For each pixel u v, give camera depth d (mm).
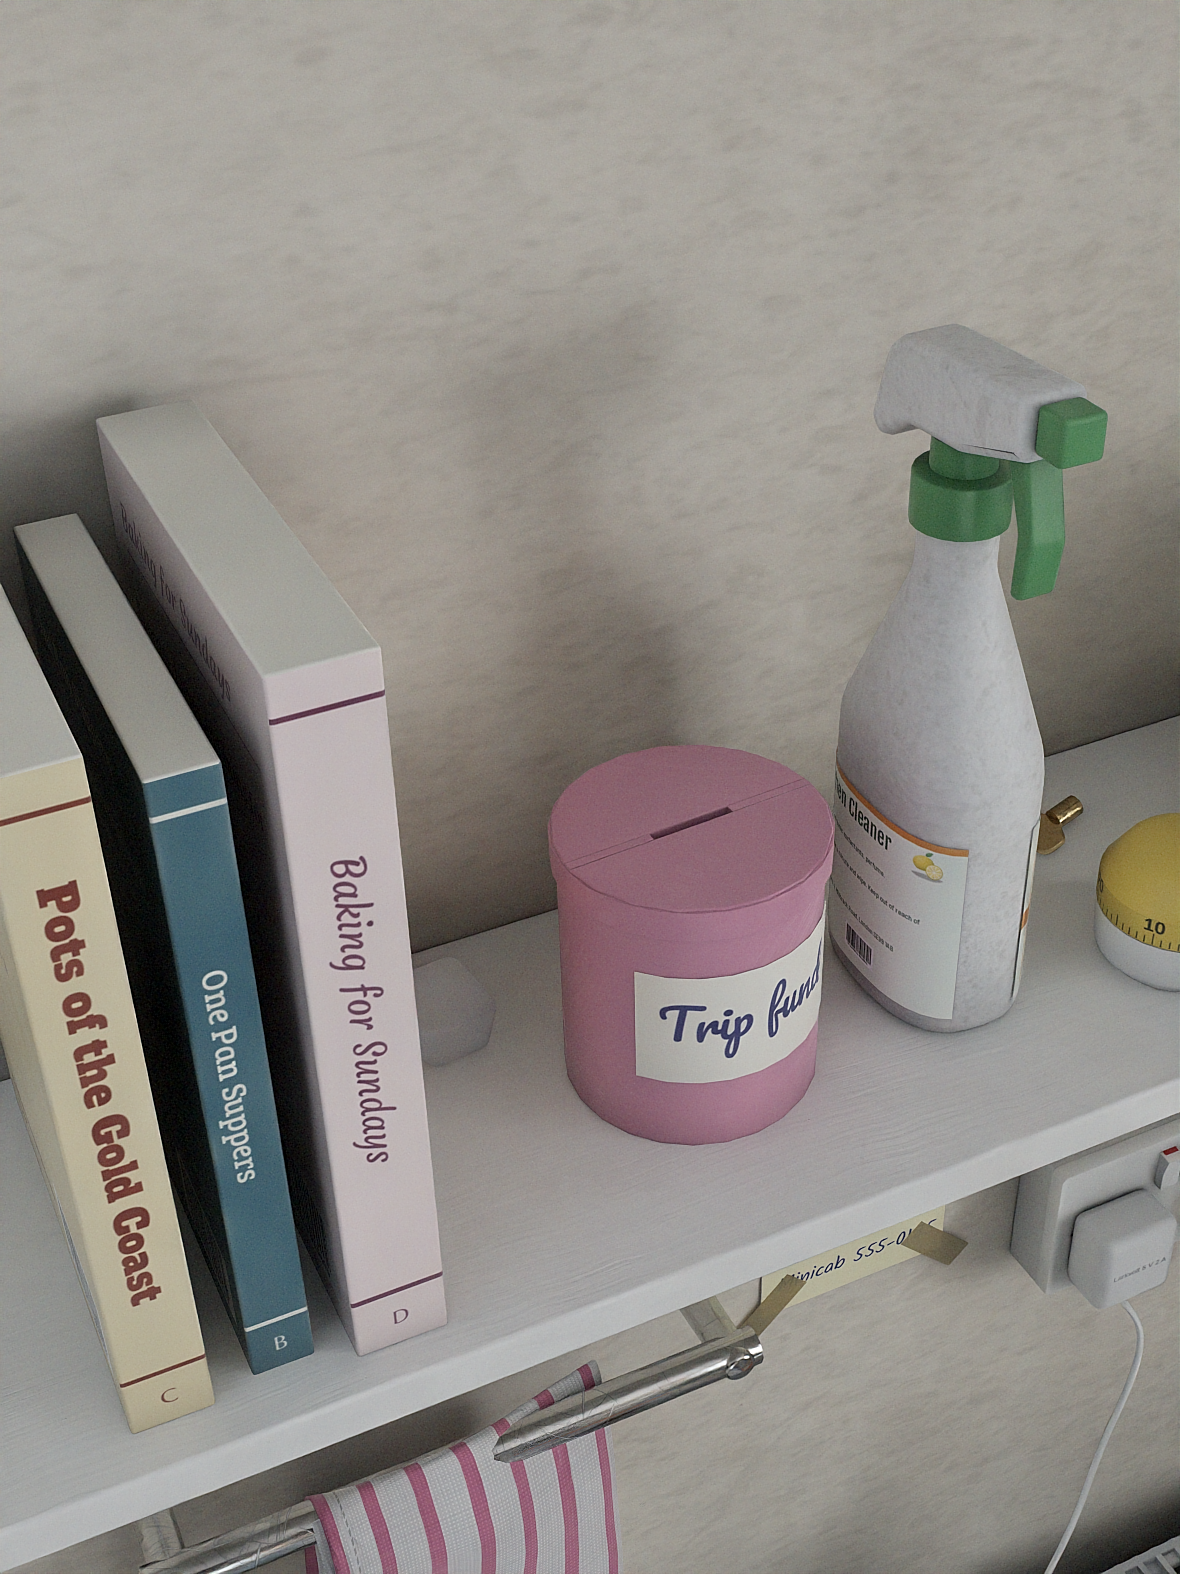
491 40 606
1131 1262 1001
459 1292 639
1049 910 789
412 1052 562
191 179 589
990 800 670
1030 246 733
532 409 678
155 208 589
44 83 557
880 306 718
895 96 676
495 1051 731
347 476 661
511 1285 641
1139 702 887
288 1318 606
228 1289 611
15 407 601
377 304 635
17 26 547
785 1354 1028
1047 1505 1233
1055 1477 1219
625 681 756
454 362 657
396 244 627
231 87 580
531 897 792
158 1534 824
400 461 667
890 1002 734
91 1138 531
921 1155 683
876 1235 1006
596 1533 906
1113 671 869
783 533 752
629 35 624
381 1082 562
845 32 656
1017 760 670
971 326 740
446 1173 681
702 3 629
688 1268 645
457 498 684
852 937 744
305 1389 609
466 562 698
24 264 581
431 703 723
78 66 559
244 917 522
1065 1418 1186
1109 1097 703
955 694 661
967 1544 1214
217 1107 551
